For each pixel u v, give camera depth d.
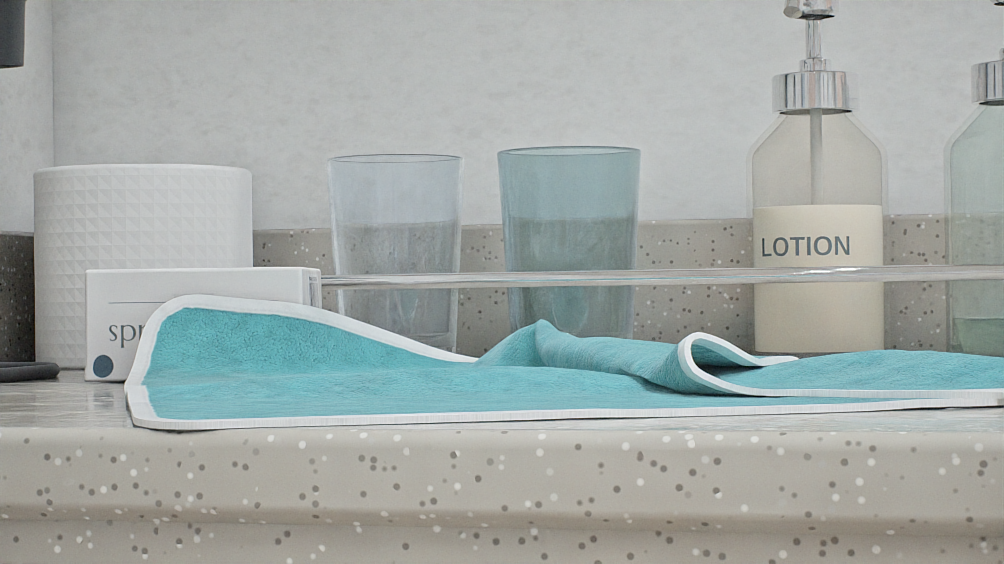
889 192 0.965
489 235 0.997
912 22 0.963
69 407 0.601
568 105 1.008
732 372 0.618
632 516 0.460
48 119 1.077
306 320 0.772
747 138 0.983
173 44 1.065
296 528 0.487
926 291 0.941
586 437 0.464
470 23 1.021
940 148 0.959
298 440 0.482
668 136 0.994
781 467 0.451
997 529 0.441
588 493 0.463
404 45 1.031
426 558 0.478
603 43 1.003
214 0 1.059
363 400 0.569
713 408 0.515
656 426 0.479
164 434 0.493
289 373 0.767
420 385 0.599
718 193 0.987
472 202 1.021
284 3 1.048
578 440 0.464
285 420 0.494
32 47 1.061
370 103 1.035
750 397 0.565
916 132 0.962
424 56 1.028
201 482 0.488
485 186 1.019
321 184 1.042
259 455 0.484
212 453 0.488
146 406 0.553
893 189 0.965
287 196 1.047
